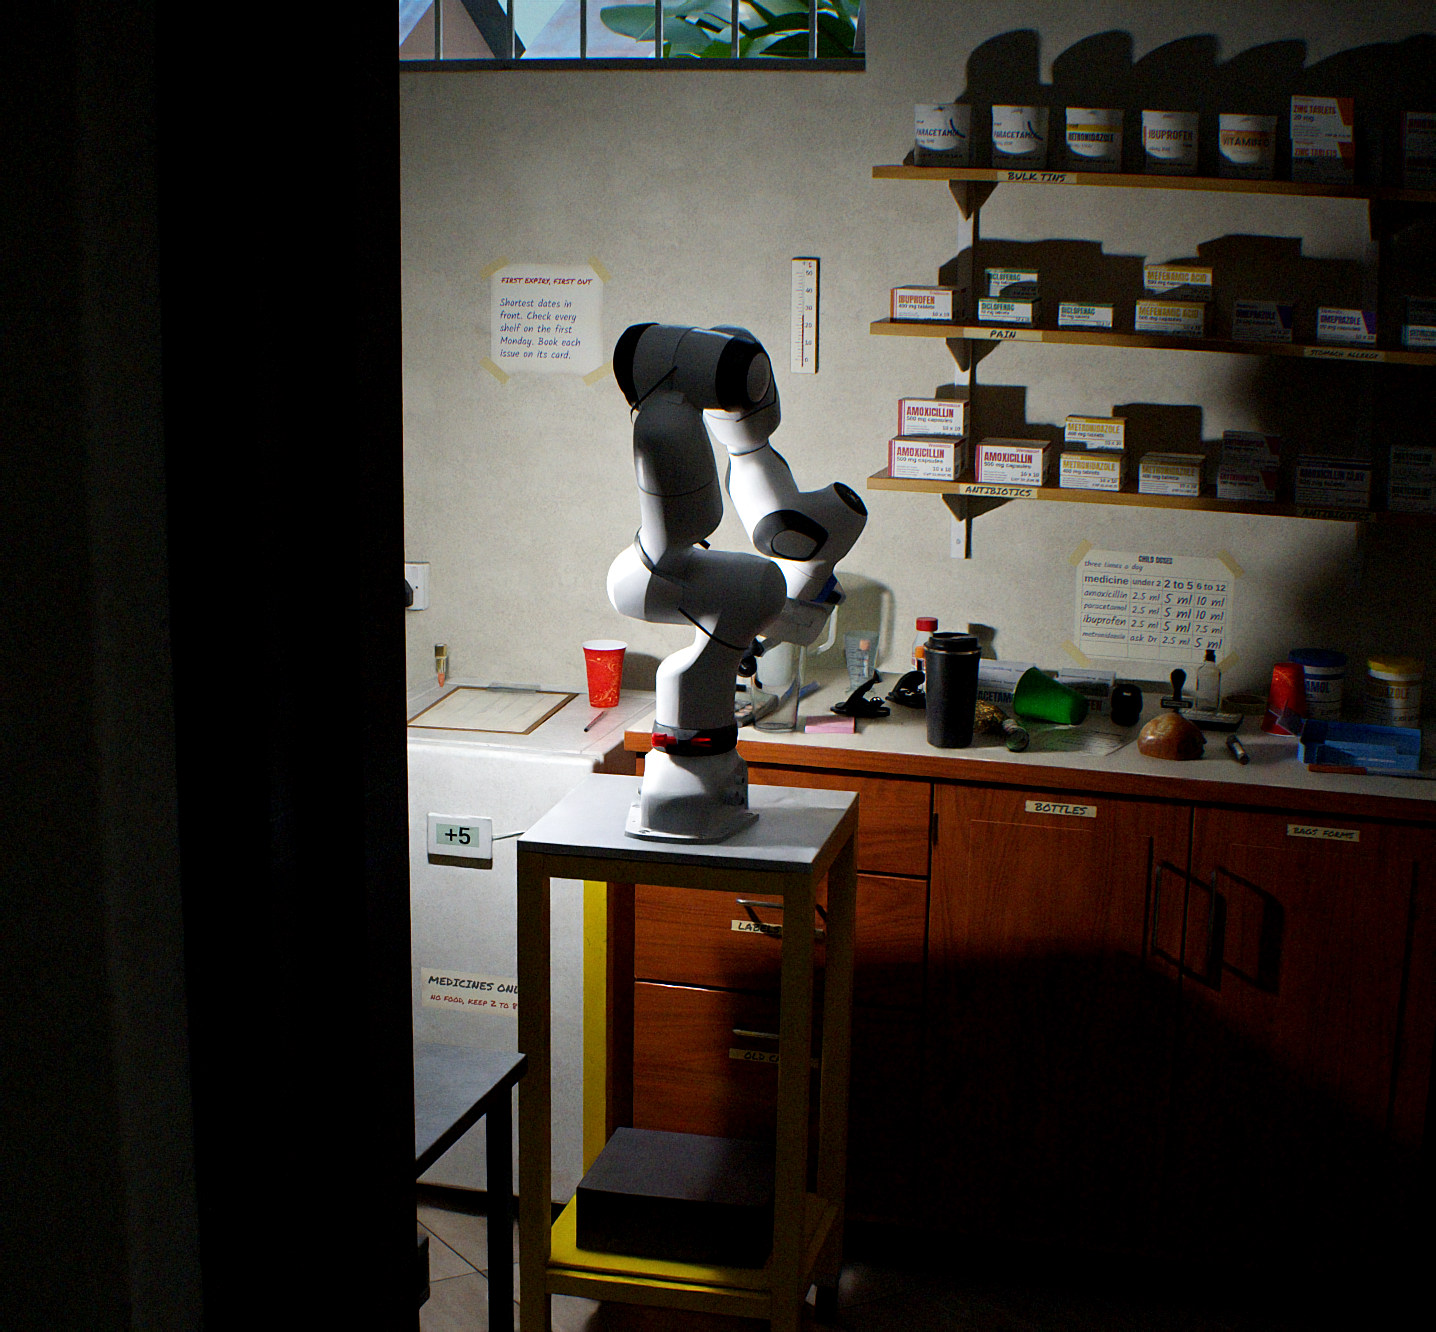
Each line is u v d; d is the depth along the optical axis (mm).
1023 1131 4074
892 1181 4177
